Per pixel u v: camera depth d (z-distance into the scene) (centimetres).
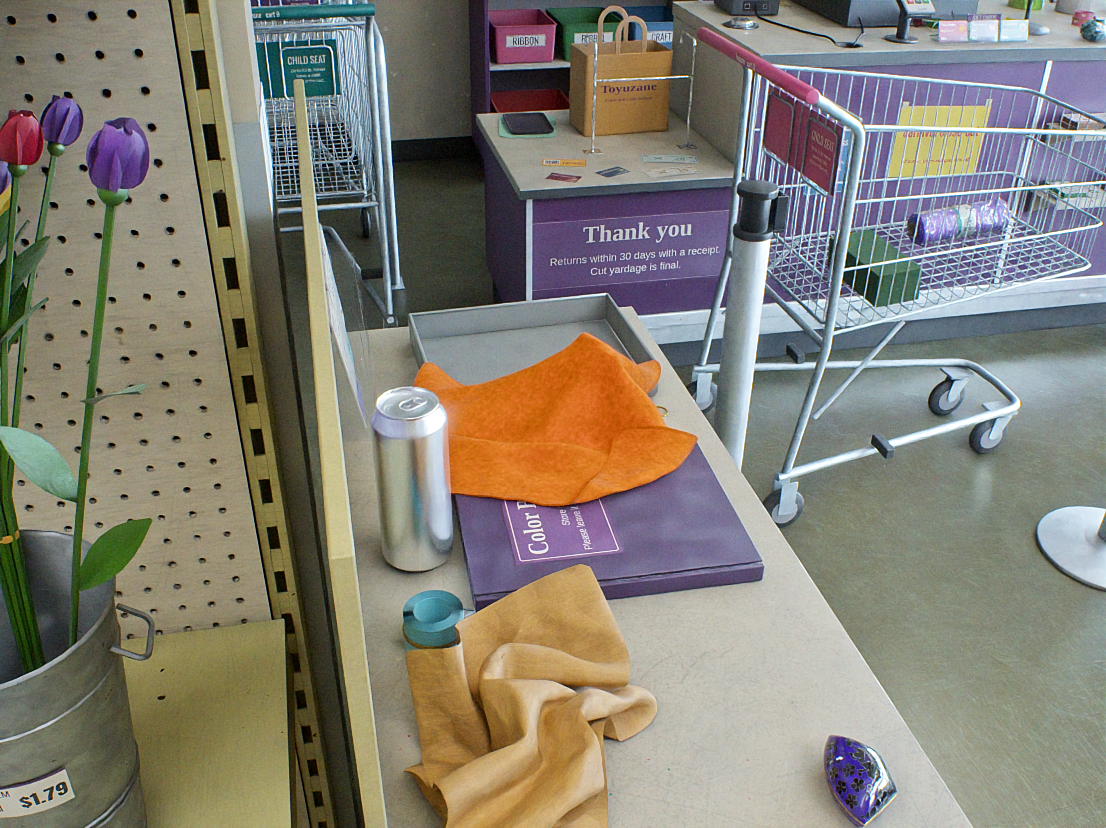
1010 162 301.8
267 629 96.2
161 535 90.0
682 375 312.1
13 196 59.6
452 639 86.8
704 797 76.5
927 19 299.2
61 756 64.2
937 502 260.3
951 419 293.5
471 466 107.5
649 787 77.2
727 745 80.6
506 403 114.3
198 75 74.6
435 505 93.2
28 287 66.5
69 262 75.9
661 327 304.3
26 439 55.5
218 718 87.2
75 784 66.2
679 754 79.8
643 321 300.6
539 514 101.6
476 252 386.9
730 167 288.2
